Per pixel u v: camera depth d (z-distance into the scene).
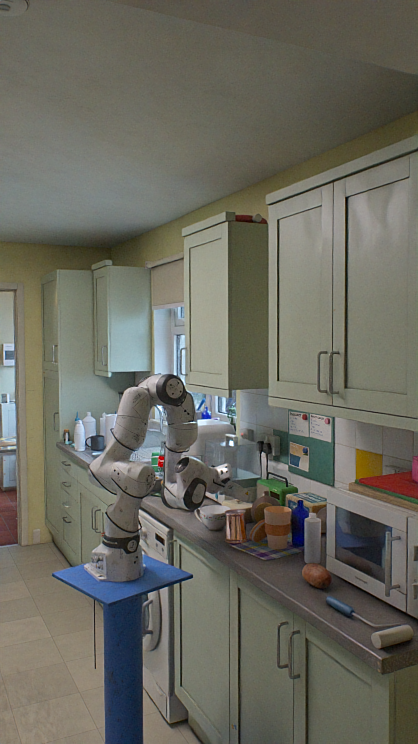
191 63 1.741
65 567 4.544
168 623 2.638
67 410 4.535
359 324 1.927
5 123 2.216
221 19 0.777
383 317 1.830
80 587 2.005
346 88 1.920
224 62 1.736
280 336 2.334
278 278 2.334
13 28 1.541
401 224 1.755
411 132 2.136
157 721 2.706
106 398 4.658
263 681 1.988
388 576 1.637
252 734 2.061
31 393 5.006
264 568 2.003
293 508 2.432
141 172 2.874
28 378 4.992
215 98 1.995
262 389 3.056
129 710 2.082
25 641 3.430
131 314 4.350
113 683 2.077
